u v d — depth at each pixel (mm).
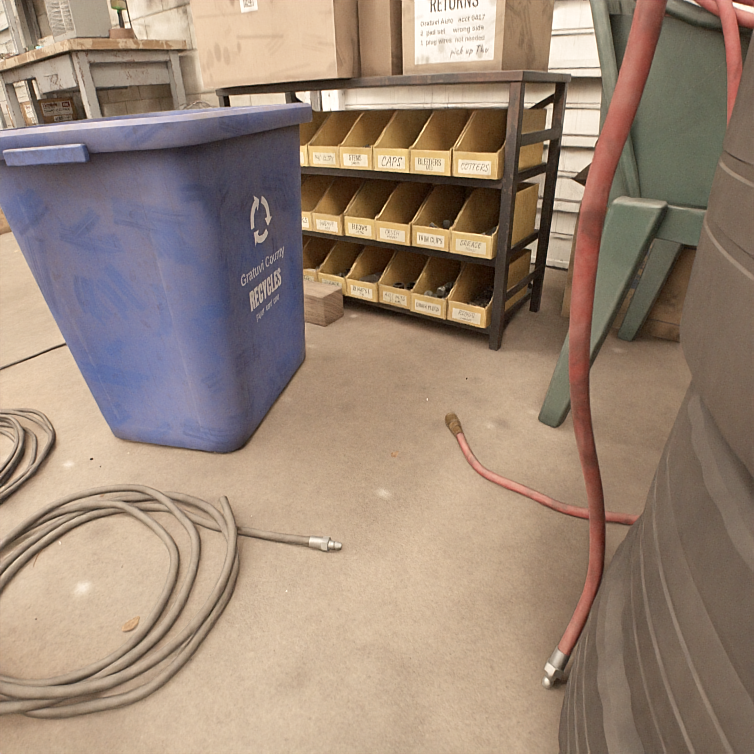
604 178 277
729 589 202
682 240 667
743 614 190
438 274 1335
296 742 480
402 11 983
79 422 989
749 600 188
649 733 264
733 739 188
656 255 1080
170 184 608
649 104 628
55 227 685
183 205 628
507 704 504
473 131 1060
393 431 929
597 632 380
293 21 1054
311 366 1158
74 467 866
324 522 739
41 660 555
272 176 866
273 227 902
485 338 1251
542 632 573
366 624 593
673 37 575
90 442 929
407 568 662
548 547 682
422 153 1056
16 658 557
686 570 239
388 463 851
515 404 991
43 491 813
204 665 552
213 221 681
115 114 3048
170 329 746
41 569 672
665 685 246
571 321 338
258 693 523
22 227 689
